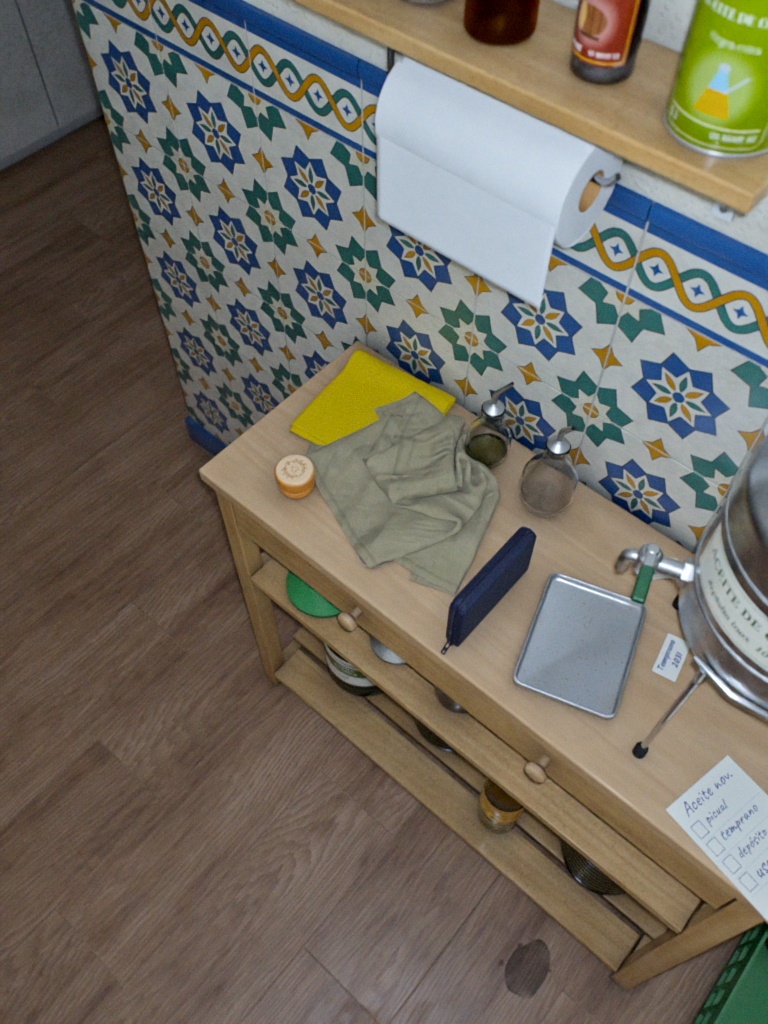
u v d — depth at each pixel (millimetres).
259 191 1368
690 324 974
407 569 1189
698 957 1609
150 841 1718
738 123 680
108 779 1784
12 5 2577
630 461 1188
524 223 868
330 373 1387
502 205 872
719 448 1064
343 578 1181
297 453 1299
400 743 1753
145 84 1391
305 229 1349
